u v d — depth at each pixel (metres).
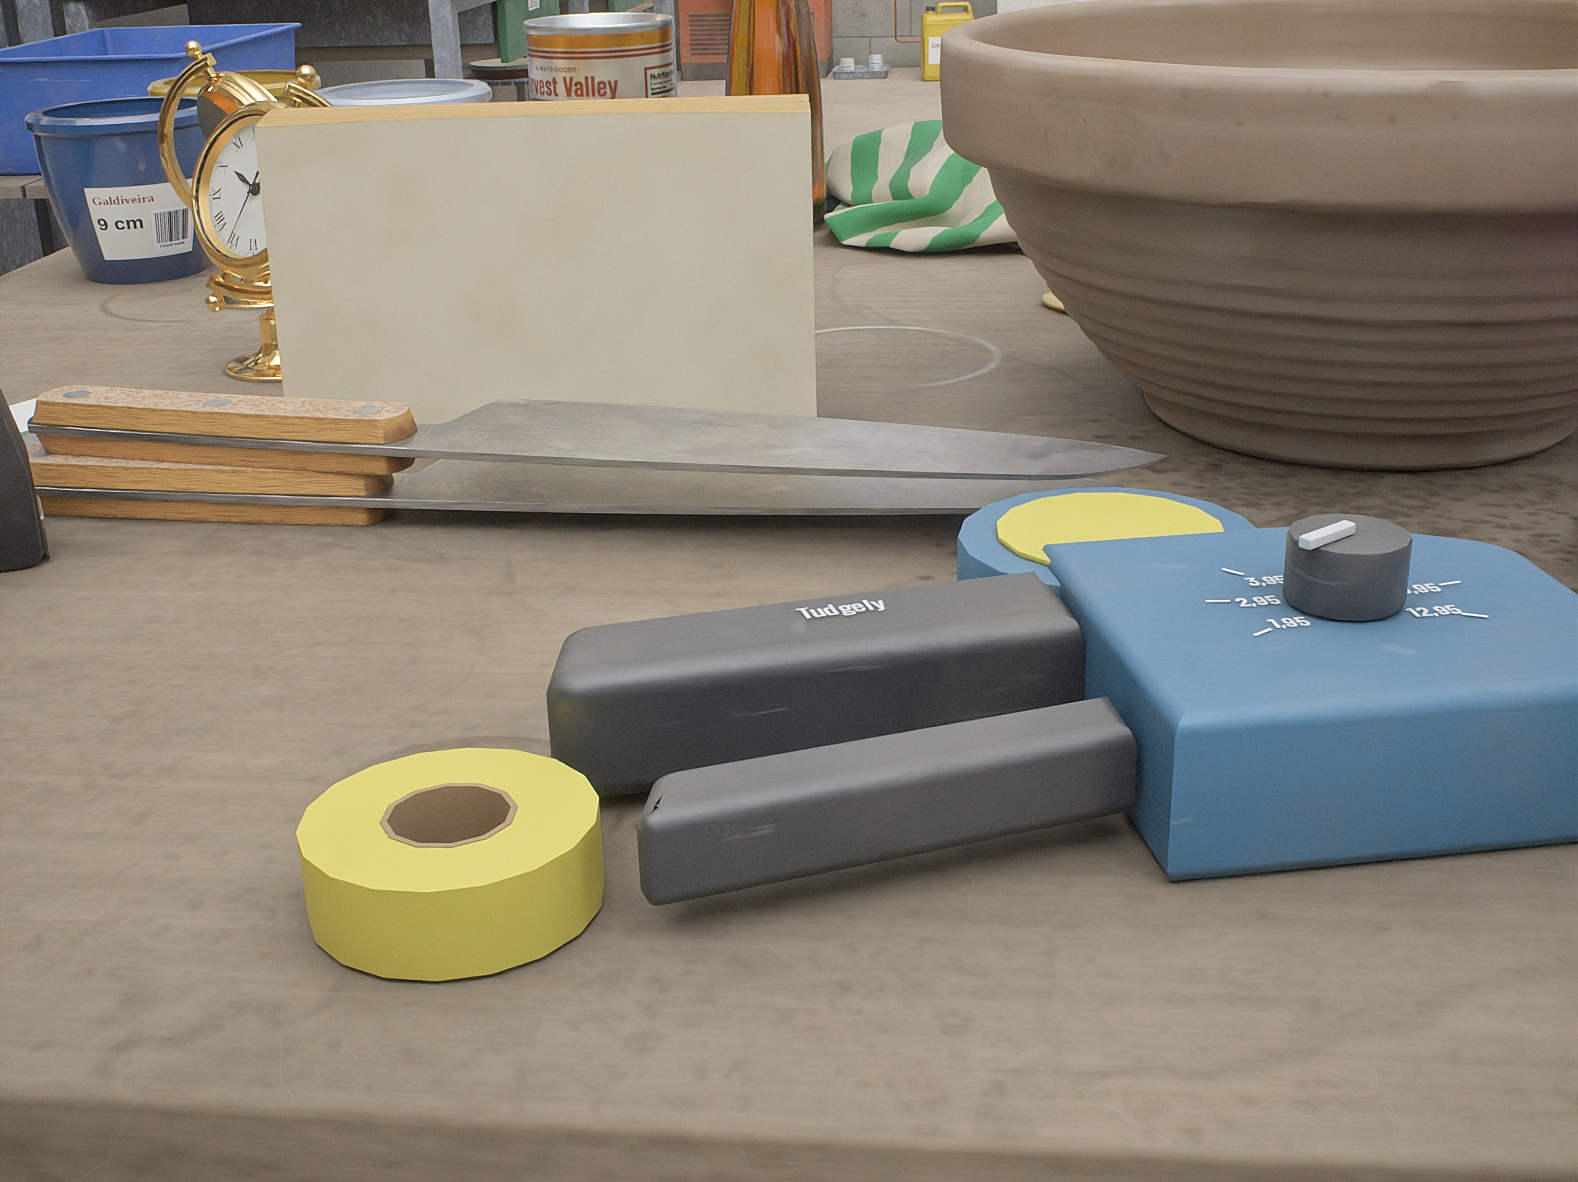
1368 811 0.354
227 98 0.803
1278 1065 0.303
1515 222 0.488
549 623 0.485
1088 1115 0.292
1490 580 0.399
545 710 0.436
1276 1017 0.315
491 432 0.554
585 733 0.377
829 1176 0.293
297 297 0.605
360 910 0.328
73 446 0.575
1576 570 0.500
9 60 2.656
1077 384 0.684
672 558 0.527
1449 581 0.399
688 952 0.339
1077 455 0.520
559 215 0.594
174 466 0.563
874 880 0.360
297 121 0.591
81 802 0.399
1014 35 0.661
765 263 0.598
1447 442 0.567
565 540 0.543
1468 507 0.549
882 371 0.707
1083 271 0.568
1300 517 0.545
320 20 3.559
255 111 0.705
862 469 0.512
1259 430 0.584
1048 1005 0.320
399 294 0.604
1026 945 0.338
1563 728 0.353
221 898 0.360
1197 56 0.717
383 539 0.548
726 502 0.541
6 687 0.456
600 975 0.332
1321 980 0.325
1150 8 0.705
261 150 0.589
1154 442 0.616
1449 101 0.467
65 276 0.915
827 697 0.387
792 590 0.502
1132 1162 0.286
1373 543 0.378
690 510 0.539
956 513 0.533
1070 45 0.689
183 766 0.414
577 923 0.342
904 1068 0.305
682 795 0.336
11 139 2.720
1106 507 0.457
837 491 0.549
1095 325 0.595
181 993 0.330
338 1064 0.310
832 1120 0.293
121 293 0.875
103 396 0.575
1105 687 0.385
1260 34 0.718
